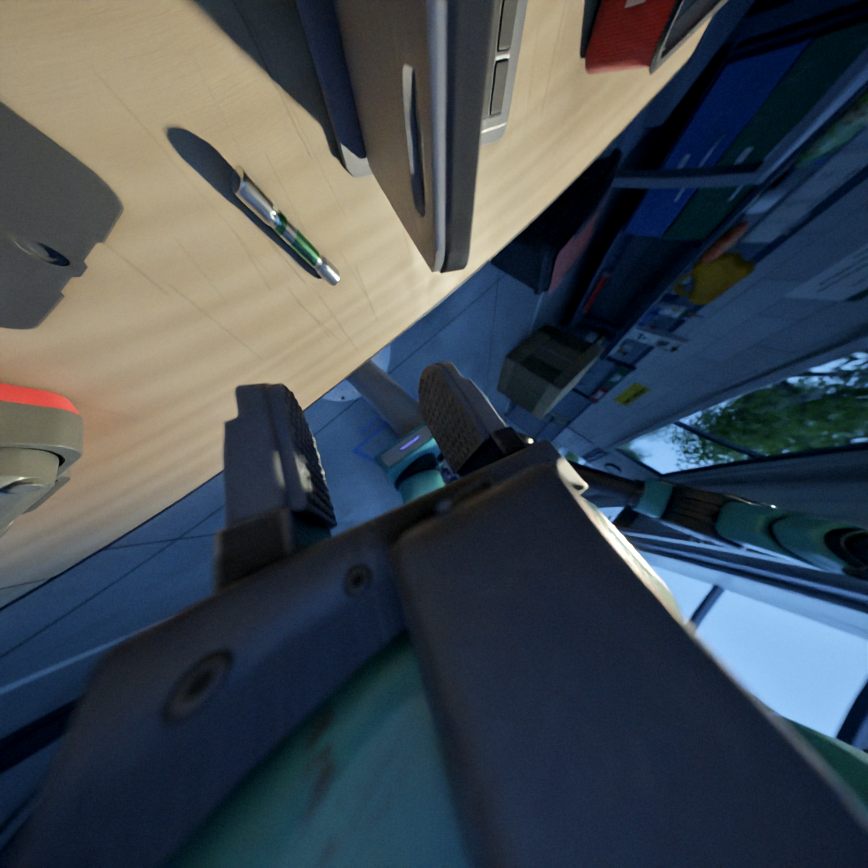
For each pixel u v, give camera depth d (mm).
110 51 102
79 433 124
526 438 718
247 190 120
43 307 117
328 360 213
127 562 1104
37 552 182
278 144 127
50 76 99
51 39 98
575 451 5353
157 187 115
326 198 147
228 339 156
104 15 100
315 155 136
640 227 1780
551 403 2473
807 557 377
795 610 2242
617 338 2379
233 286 143
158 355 143
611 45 206
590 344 2502
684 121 1796
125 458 168
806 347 2077
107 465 166
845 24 1246
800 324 2013
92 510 180
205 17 107
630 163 1823
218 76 112
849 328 1935
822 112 1017
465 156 52
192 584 1478
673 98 1218
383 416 857
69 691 1472
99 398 143
